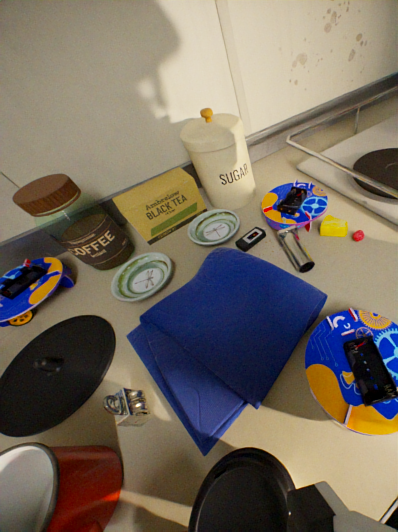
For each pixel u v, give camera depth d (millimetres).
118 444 240
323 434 225
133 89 372
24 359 307
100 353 300
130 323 329
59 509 162
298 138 609
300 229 406
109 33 323
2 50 282
